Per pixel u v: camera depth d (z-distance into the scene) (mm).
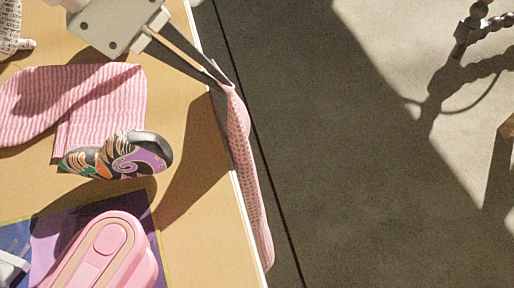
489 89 1551
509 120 1416
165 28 407
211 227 469
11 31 562
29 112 528
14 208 474
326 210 1293
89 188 488
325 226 1267
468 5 1782
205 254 453
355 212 1292
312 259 1215
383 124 1459
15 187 487
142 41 403
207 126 536
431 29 1701
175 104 552
